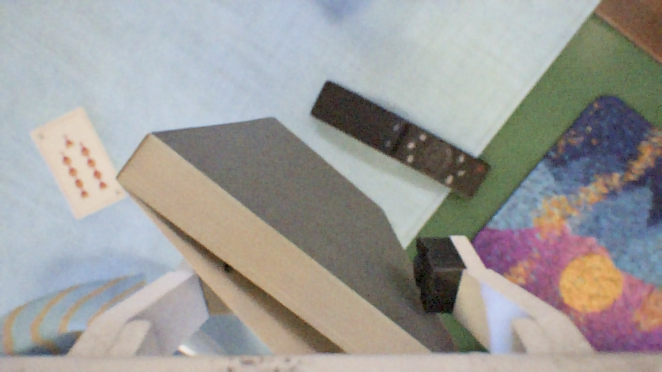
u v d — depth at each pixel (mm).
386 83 295
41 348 301
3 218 332
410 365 56
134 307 76
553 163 296
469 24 285
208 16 295
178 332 87
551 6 280
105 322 72
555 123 294
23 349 281
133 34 301
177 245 79
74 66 308
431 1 284
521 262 310
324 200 138
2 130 320
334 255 92
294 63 297
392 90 296
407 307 100
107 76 307
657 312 310
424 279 99
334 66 296
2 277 342
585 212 301
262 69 299
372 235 149
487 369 55
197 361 57
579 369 55
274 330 91
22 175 325
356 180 309
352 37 292
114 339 68
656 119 290
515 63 287
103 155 317
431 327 101
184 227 77
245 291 91
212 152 89
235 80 302
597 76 287
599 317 313
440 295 94
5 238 335
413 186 307
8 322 272
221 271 88
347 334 83
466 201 308
